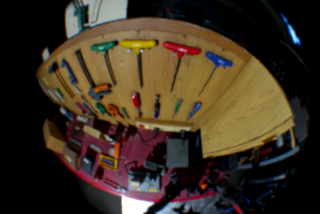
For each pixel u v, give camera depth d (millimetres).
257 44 2594
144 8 2094
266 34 1211
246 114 188
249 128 169
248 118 178
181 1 1875
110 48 158
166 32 151
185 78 264
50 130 202
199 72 242
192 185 419
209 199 412
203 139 415
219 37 142
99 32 117
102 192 667
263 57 2464
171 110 428
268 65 2251
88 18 82
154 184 446
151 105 396
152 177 462
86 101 365
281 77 1540
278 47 1131
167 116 483
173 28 139
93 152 473
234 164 461
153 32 150
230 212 154
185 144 585
